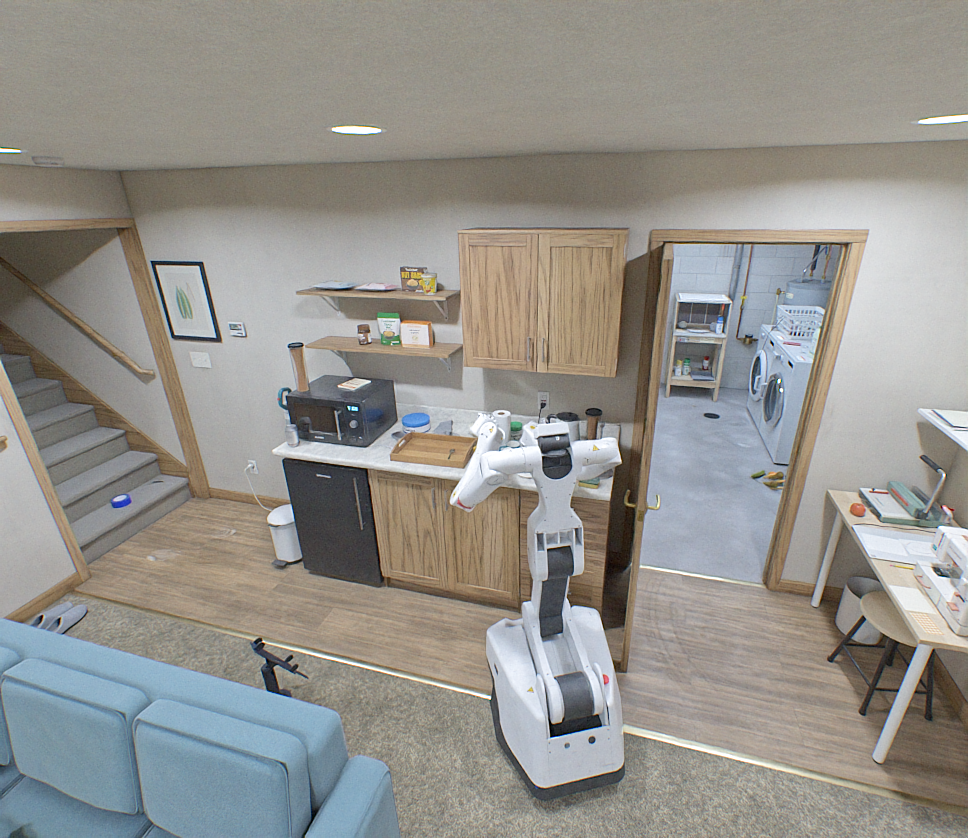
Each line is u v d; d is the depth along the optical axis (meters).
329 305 3.057
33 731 1.516
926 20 0.673
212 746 1.349
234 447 3.733
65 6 0.595
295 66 0.857
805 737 2.153
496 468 1.807
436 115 1.333
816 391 2.486
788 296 5.322
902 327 2.295
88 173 2.928
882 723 2.207
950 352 2.282
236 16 0.632
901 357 2.342
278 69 0.875
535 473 1.828
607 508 2.393
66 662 1.638
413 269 2.698
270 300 3.158
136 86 0.983
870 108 1.304
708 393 6.066
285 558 3.210
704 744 2.128
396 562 2.917
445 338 2.933
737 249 5.533
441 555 2.793
